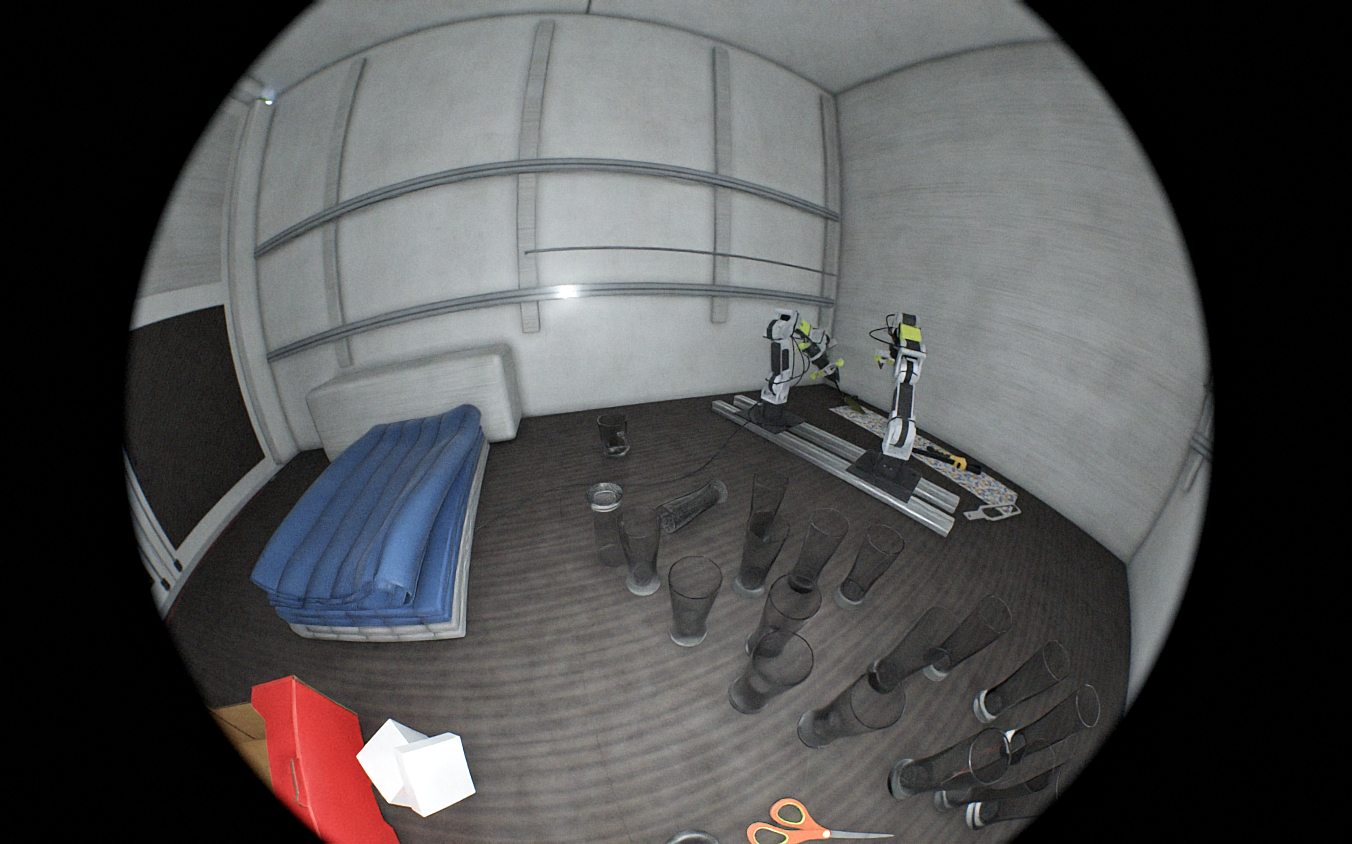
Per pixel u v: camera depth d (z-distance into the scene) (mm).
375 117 372
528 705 254
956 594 351
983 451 765
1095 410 285
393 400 716
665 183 945
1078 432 357
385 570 256
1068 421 398
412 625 283
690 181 969
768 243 1191
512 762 170
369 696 163
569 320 1057
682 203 1002
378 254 657
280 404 598
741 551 551
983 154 413
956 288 781
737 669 327
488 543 531
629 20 508
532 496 685
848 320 1400
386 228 631
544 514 635
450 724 189
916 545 498
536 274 925
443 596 322
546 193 825
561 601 432
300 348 580
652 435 1017
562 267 966
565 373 1134
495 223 806
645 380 1268
